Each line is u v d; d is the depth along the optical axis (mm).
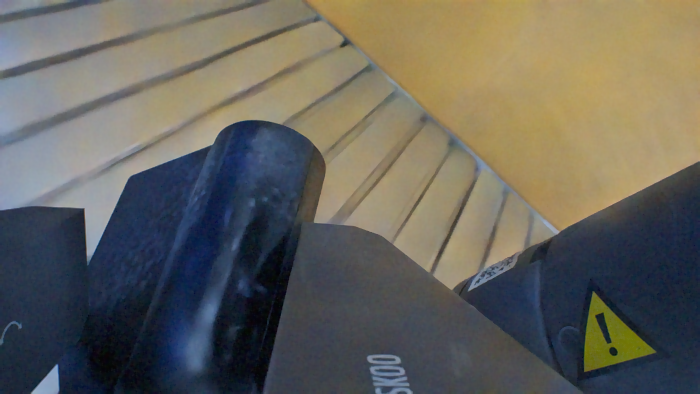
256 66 591
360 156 599
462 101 747
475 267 595
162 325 96
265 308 101
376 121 669
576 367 121
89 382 104
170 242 115
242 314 97
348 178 560
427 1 712
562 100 707
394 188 599
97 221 361
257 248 104
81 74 435
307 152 120
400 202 588
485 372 65
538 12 671
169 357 91
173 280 101
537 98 719
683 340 104
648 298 109
